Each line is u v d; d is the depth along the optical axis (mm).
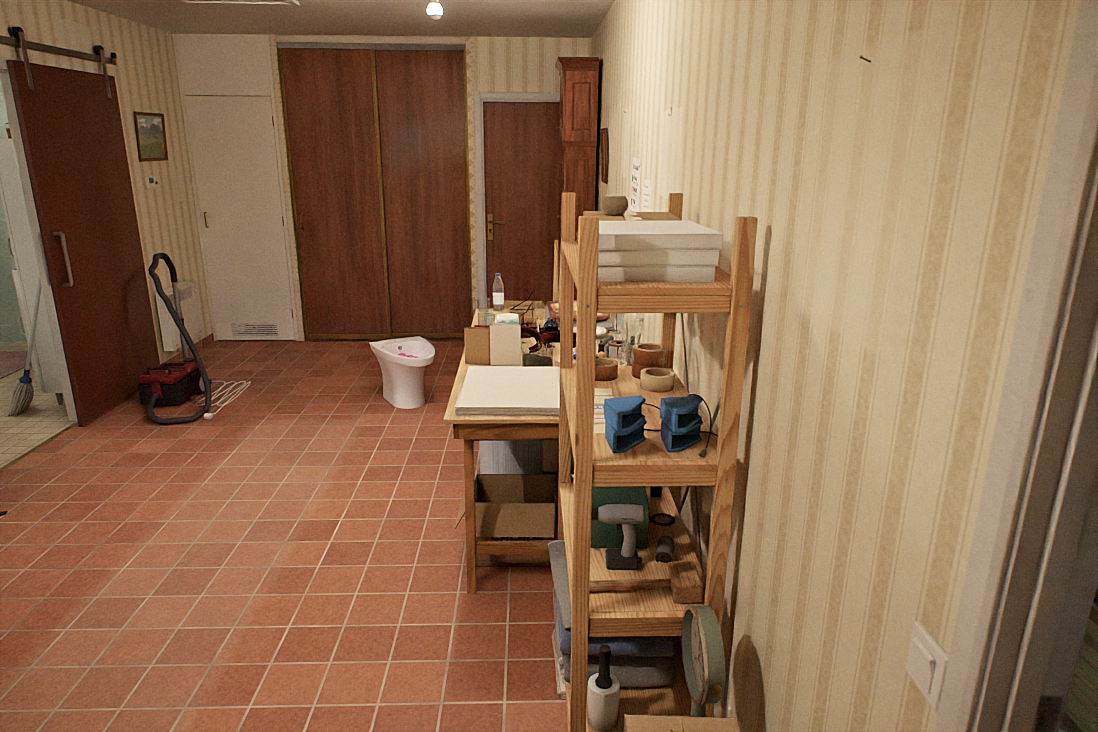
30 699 2325
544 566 3064
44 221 4140
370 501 3619
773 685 1570
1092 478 754
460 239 6347
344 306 6448
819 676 1323
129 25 5131
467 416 2596
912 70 998
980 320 850
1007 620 817
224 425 4572
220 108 5918
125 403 4941
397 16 4906
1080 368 730
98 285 4660
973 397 864
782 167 1505
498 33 5639
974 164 861
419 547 3212
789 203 1465
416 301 6496
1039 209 735
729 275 1741
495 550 2855
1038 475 764
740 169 1799
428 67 5928
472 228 6265
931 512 955
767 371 1603
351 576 2994
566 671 2179
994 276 825
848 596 1202
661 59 2839
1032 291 746
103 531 3325
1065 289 712
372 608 2790
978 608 836
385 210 6253
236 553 3155
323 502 3606
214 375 5543
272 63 5829
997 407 820
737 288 1595
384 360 4823
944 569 925
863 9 1142
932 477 952
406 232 6314
